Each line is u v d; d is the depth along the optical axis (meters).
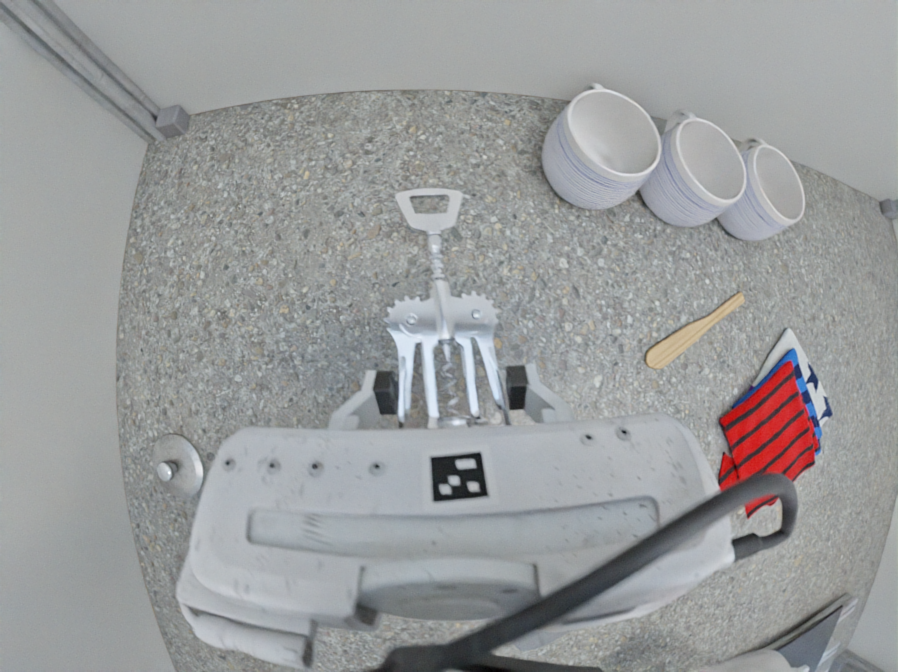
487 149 0.334
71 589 0.172
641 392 0.323
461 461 0.126
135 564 0.270
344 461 0.128
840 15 0.125
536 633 0.284
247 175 0.319
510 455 0.127
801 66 0.202
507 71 0.305
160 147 0.316
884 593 0.286
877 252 0.371
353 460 0.128
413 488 0.118
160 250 0.308
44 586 0.144
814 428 0.311
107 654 0.178
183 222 0.312
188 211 0.313
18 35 0.101
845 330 0.350
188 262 0.309
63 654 0.128
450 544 0.103
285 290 0.313
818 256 0.355
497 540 0.103
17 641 0.090
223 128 0.322
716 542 0.082
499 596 0.091
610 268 0.331
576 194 0.296
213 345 0.305
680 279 0.335
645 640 0.302
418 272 0.321
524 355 0.320
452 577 0.081
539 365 0.320
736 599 0.311
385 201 0.324
